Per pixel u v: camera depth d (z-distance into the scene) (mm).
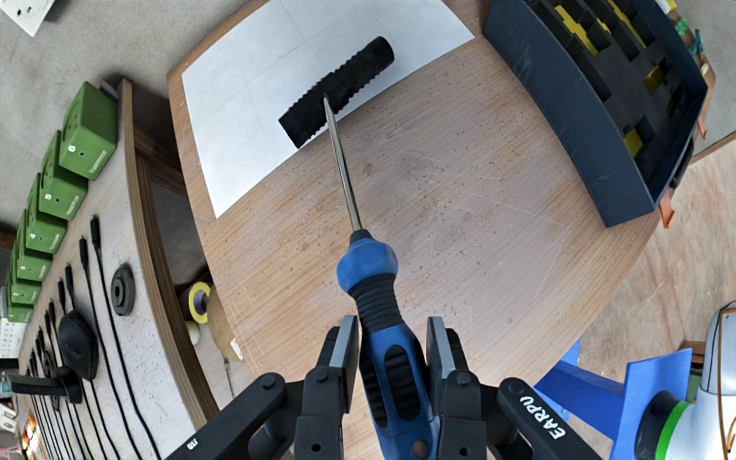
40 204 172
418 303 251
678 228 968
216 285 268
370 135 280
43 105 167
